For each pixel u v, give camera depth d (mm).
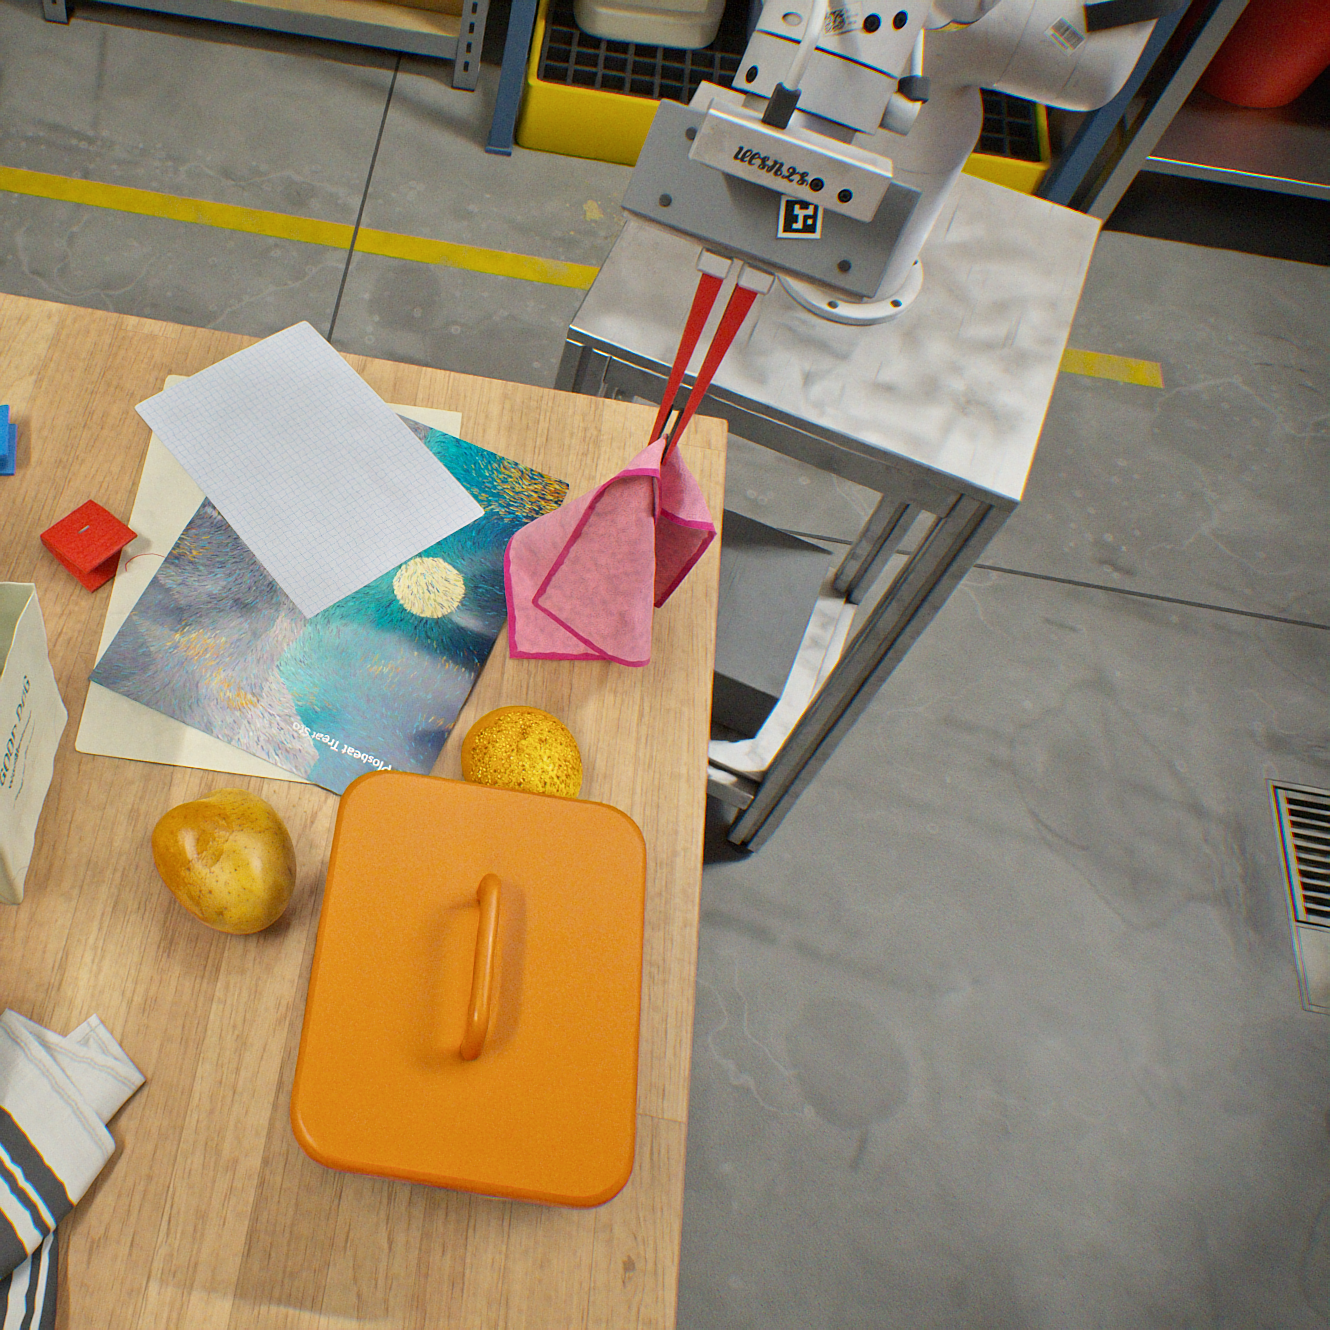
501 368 2205
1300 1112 1687
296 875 872
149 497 1006
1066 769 1902
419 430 1049
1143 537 2103
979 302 1291
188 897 817
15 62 2503
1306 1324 1570
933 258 1316
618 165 2448
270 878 817
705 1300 1551
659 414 814
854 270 754
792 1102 1663
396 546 994
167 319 2221
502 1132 715
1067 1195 1626
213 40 2559
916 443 1204
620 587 872
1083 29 1022
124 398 1051
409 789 807
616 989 755
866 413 1218
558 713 937
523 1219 779
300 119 2466
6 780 798
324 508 1008
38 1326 726
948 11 766
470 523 1009
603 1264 769
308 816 892
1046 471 2157
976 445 1206
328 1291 756
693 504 854
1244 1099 1692
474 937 765
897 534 1727
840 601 1841
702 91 1418
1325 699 1978
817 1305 1554
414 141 2453
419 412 1058
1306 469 2185
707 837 1827
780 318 1268
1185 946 1785
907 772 1888
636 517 839
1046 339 1272
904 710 1935
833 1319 1548
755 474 2126
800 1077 1678
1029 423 1222
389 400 1063
